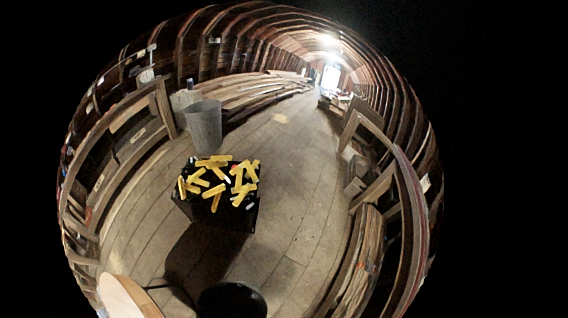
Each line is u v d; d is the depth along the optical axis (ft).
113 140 2.545
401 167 0.871
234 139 4.078
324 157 3.979
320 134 4.739
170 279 2.003
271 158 3.726
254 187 1.825
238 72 6.433
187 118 2.577
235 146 3.906
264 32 2.772
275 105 5.825
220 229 2.696
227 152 3.773
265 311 1.397
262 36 3.236
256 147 3.922
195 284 2.052
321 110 6.579
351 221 2.863
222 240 2.586
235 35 2.570
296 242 2.619
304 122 5.111
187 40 1.537
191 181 1.811
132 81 1.536
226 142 3.992
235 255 2.452
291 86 6.371
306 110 6.031
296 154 3.897
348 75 9.493
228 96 3.678
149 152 3.830
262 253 2.494
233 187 1.810
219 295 1.976
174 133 3.969
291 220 2.861
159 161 3.576
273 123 4.745
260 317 1.385
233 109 3.643
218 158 1.997
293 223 2.828
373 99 3.999
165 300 1.676
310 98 7.835
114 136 2.657
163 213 2.750
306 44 4.538
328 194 3.249
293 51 6.814
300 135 4.477
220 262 2.358
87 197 1.358
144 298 0.742
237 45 3.721
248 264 2.372
